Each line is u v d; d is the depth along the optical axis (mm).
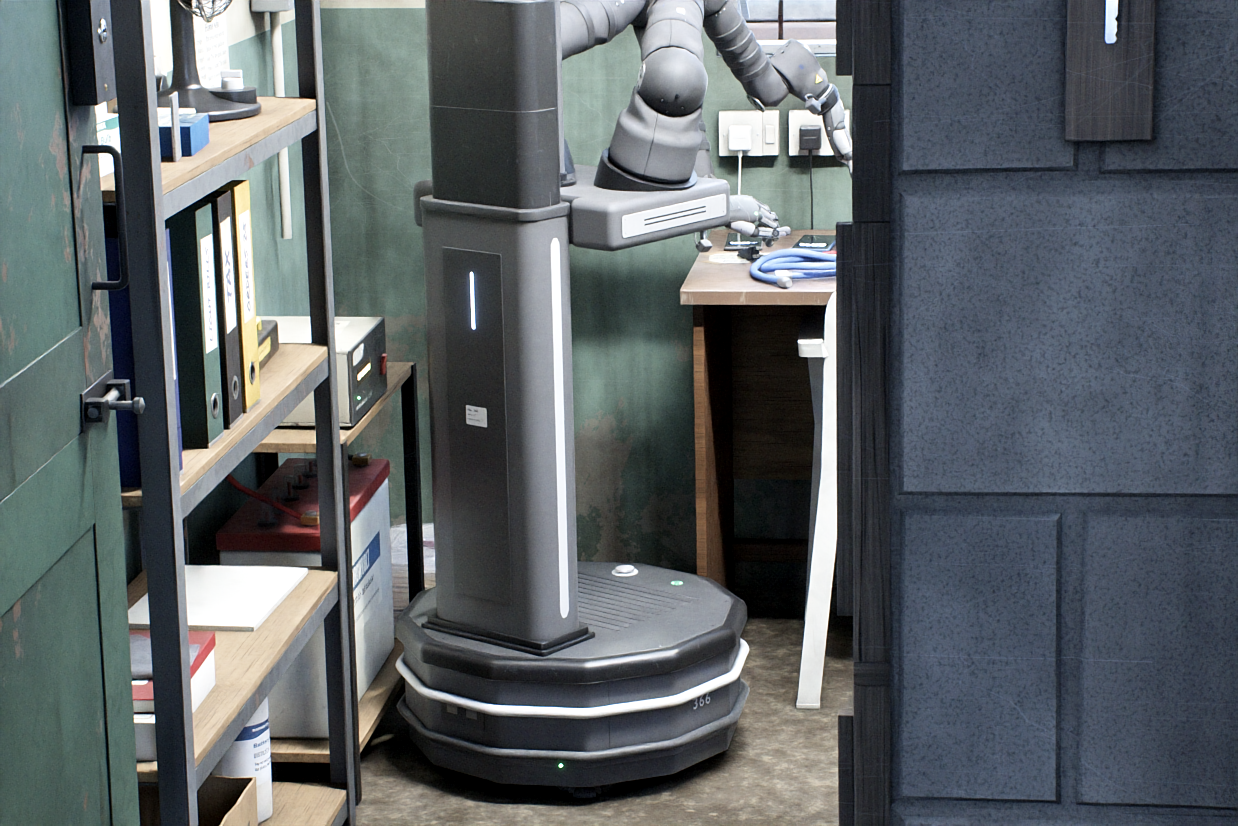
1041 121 1987
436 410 4726
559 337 4603
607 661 4645
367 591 5002
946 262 2016
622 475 5879
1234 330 2003
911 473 2054
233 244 3879
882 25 2056
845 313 2126
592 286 5796
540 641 4679
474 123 4570
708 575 5244
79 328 3068
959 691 2087
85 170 3092
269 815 4400
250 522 4763
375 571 5067
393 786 4809
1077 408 2029
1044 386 2028
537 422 4601
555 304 4584
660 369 5819
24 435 2869
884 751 2181
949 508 2061
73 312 3054
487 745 4711
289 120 4110
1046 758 2091
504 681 4669
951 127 1994
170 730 3573
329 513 4453
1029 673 2078
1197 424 2022
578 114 5718
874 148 2077
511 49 4490
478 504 4701
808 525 5857
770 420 5737
